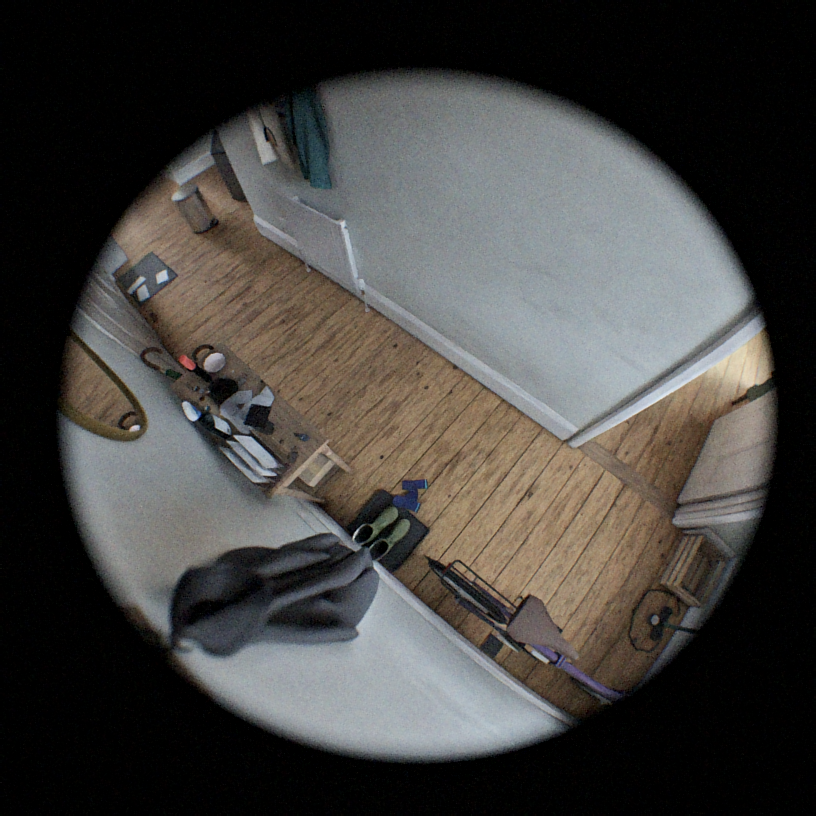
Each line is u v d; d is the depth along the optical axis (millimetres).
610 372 1404
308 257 2448
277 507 1324
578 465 2051
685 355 1066
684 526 1814
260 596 416
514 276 1371
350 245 2075
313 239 2148
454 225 1367
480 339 1920
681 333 1017
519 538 1888
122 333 1571
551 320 1421
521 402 2106
